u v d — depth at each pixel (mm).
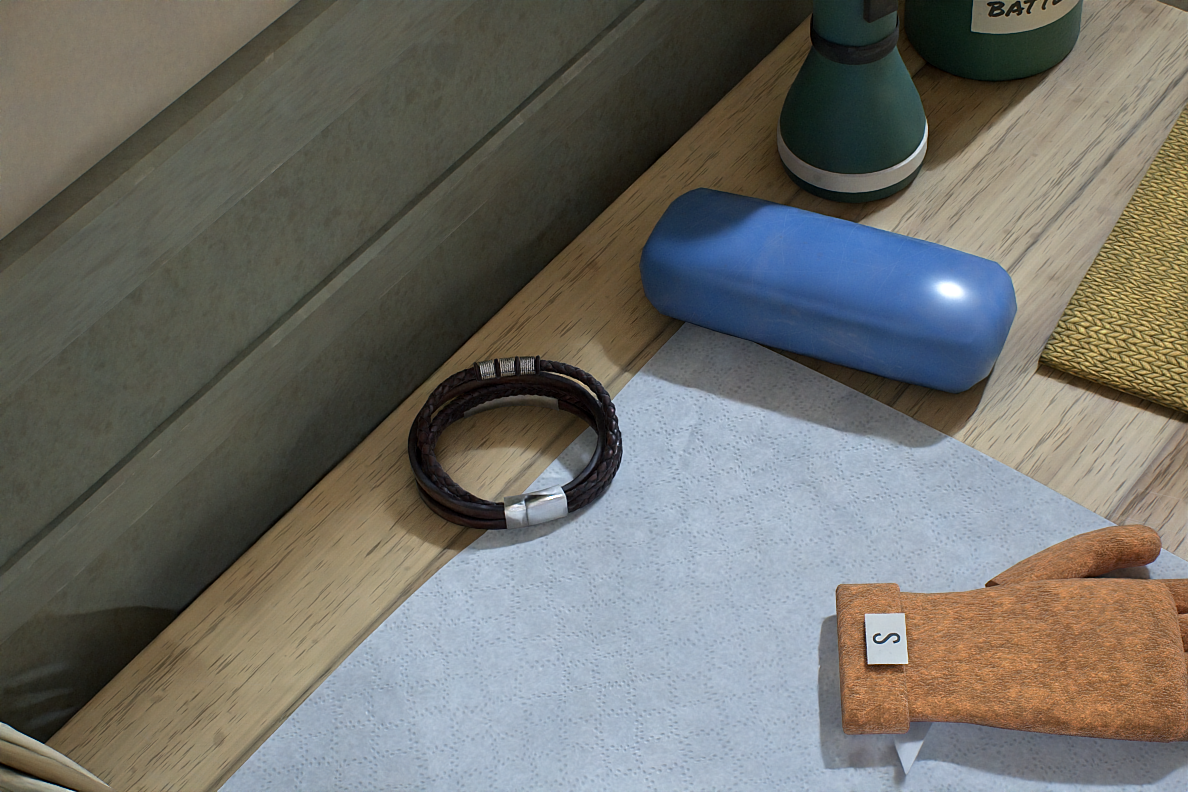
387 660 1001
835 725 968
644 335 1114
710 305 1086
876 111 1135
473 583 1024
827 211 1160
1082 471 1047
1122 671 950
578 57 1143
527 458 1069
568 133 1168
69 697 1033
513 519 1036
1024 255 1134
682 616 1007
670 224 1099
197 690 997
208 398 1015
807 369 1093
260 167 960
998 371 1087
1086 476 1045
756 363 1097
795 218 1094
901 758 950
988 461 1053
